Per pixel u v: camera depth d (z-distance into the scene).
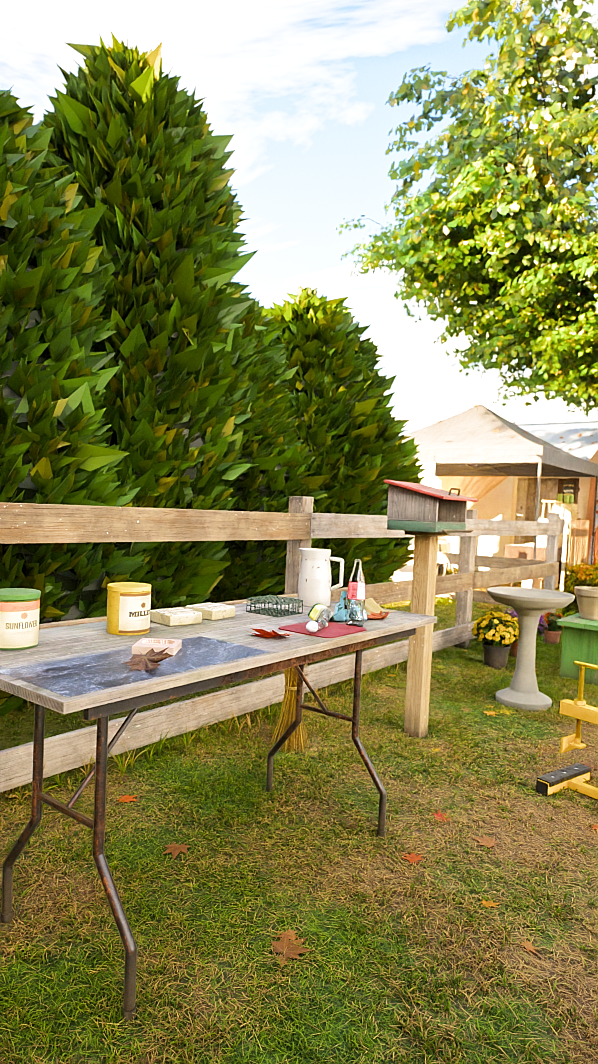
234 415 4.238
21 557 2.830
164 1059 1.286
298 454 4.755
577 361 9.544
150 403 3.788
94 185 3.601
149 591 1.821
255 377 4.704
